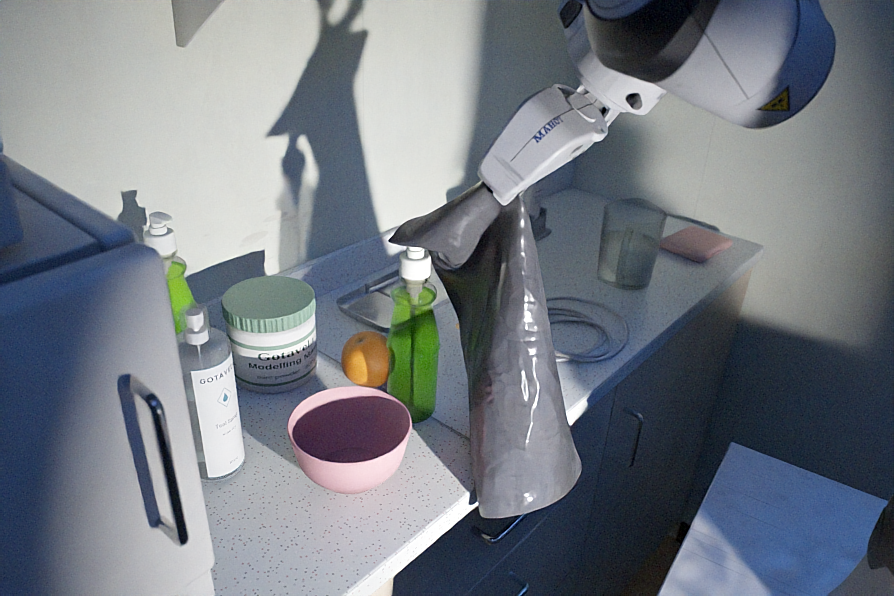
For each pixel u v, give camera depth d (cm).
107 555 46.8
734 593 61.6
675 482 151.5
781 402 143.9
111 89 76.1
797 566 64.4
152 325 43.5
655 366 111.6
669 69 42.4
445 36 113.4
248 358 85.5
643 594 159.6
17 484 40.0
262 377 86.5
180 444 48.4
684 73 43.0
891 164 116.1
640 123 143.5
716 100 45.9
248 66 88.2
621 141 147.7
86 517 44.5
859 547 66.5
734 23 40.5
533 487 72.5
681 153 140.0
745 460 77.1
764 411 147.1
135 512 47.4
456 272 77.0
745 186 133.8
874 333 127.1
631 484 125.2
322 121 100.4
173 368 45.8
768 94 45.4
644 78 44.2
